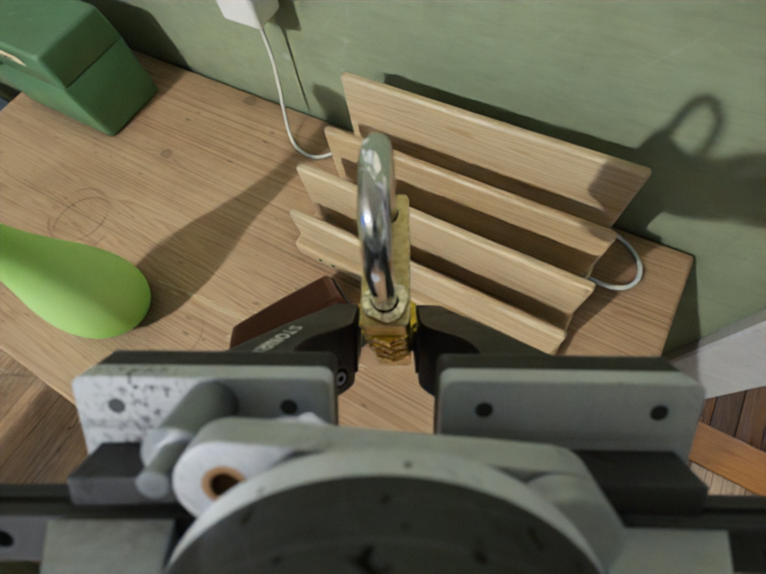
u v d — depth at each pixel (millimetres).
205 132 505
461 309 344
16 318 429
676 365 529
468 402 68
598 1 245
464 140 331
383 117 359
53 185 498
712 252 363
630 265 375
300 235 405
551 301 311
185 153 495
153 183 481
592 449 70
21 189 501
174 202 467
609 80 281
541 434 70
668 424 69
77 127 534
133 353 75
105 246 453
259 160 477
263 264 421
